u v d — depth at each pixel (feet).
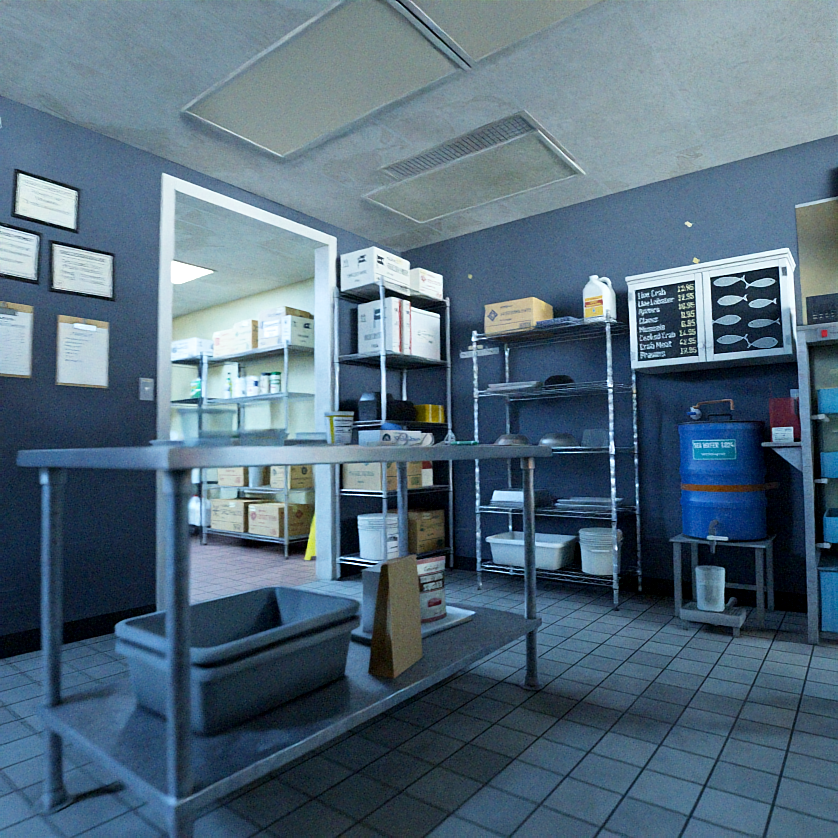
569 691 6.754
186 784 3.370
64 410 8.731
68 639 8.602
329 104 8.638
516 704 6.437
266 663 4.439
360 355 13.025
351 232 13.918
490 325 12.171
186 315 21.763
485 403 13.626
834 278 9.506
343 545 13.254
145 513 9.662
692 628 8.991
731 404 9.811
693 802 4.516
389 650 5.223
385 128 9.396
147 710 4.515
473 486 13.748
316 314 13.428
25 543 8.223
